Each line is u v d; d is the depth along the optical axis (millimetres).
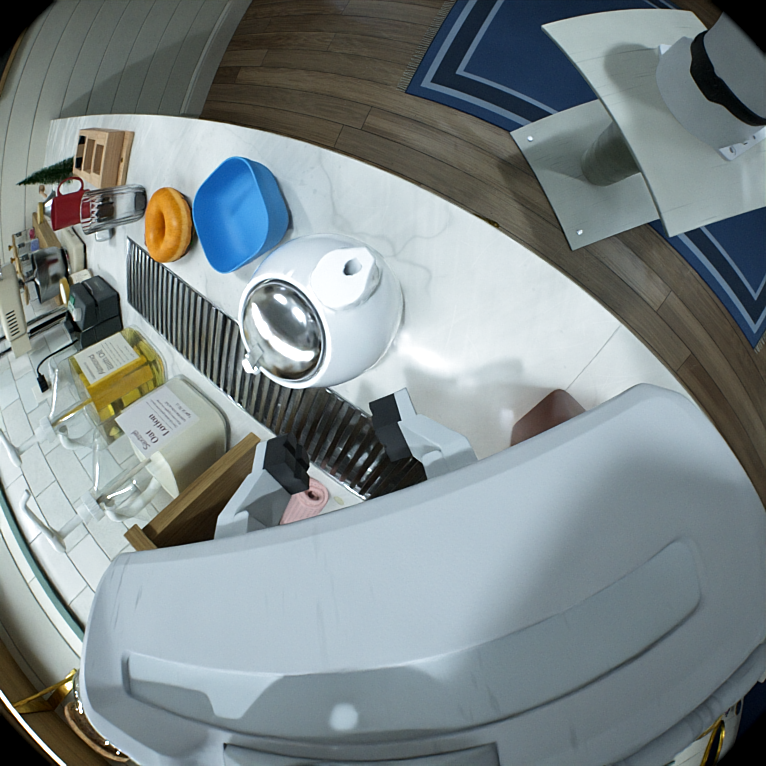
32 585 217
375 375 302
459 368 263
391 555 56
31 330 462
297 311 161
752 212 401
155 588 61
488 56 610
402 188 210
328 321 164
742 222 453
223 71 910
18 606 159
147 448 337
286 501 109
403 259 238
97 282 454
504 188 858
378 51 718
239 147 238
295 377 186
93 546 352
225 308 347
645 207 657
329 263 151
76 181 400
